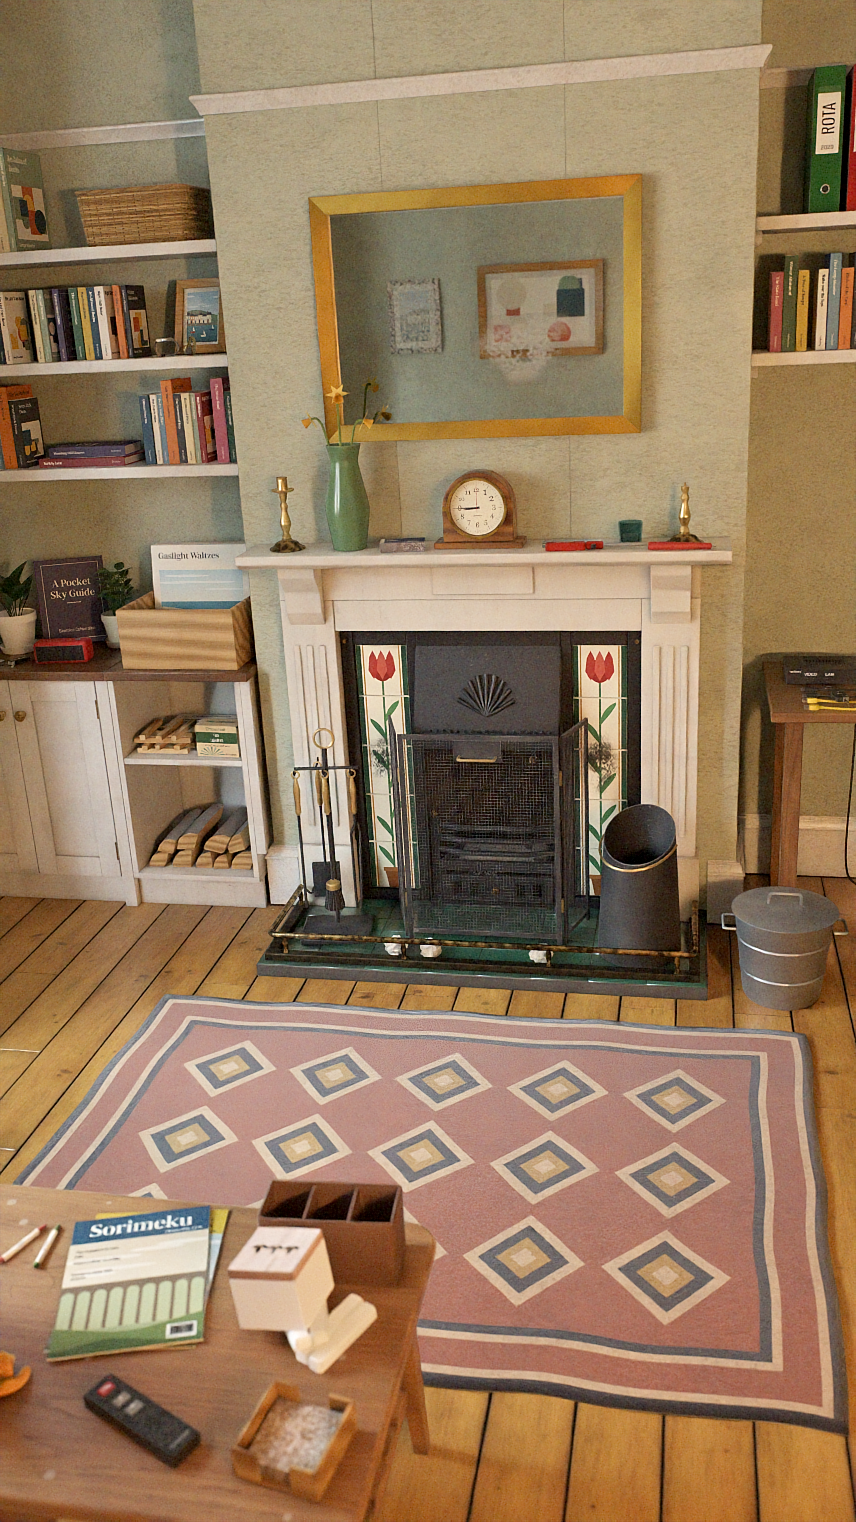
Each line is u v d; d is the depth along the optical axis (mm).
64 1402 1671
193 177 3699
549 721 3543
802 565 3725
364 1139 2840
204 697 4199
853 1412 2097
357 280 3338
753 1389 2141
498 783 4018
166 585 3943
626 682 3550
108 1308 1816
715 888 3700
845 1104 2887
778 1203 2574
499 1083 3018
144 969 3655
